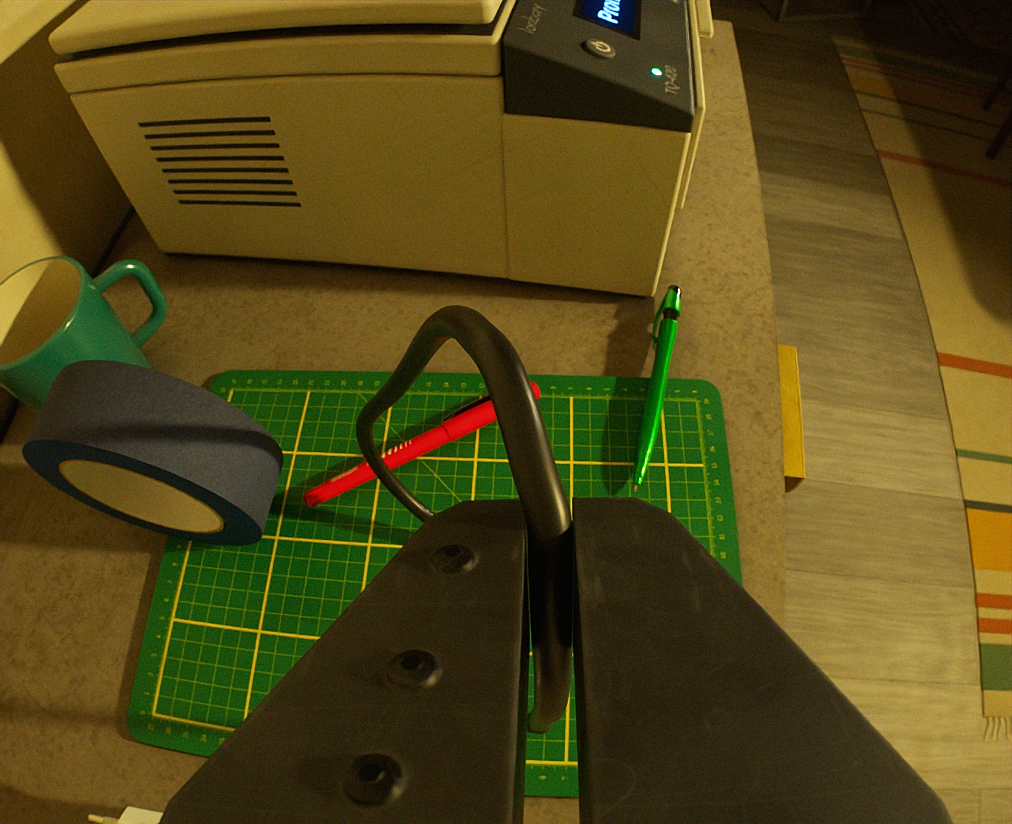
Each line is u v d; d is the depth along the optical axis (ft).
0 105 1.035
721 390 1.147
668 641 0.228
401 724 0.201
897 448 3.807
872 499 3.639
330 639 0.241
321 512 1.049
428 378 1.176
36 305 1.079
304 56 0.878
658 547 0.283
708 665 0.215
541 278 1.244
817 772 0.167
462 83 0.887
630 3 0.979
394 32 0.833
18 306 1.048
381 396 0.678
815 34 6.739
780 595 0.945
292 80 0.923
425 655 0.226
